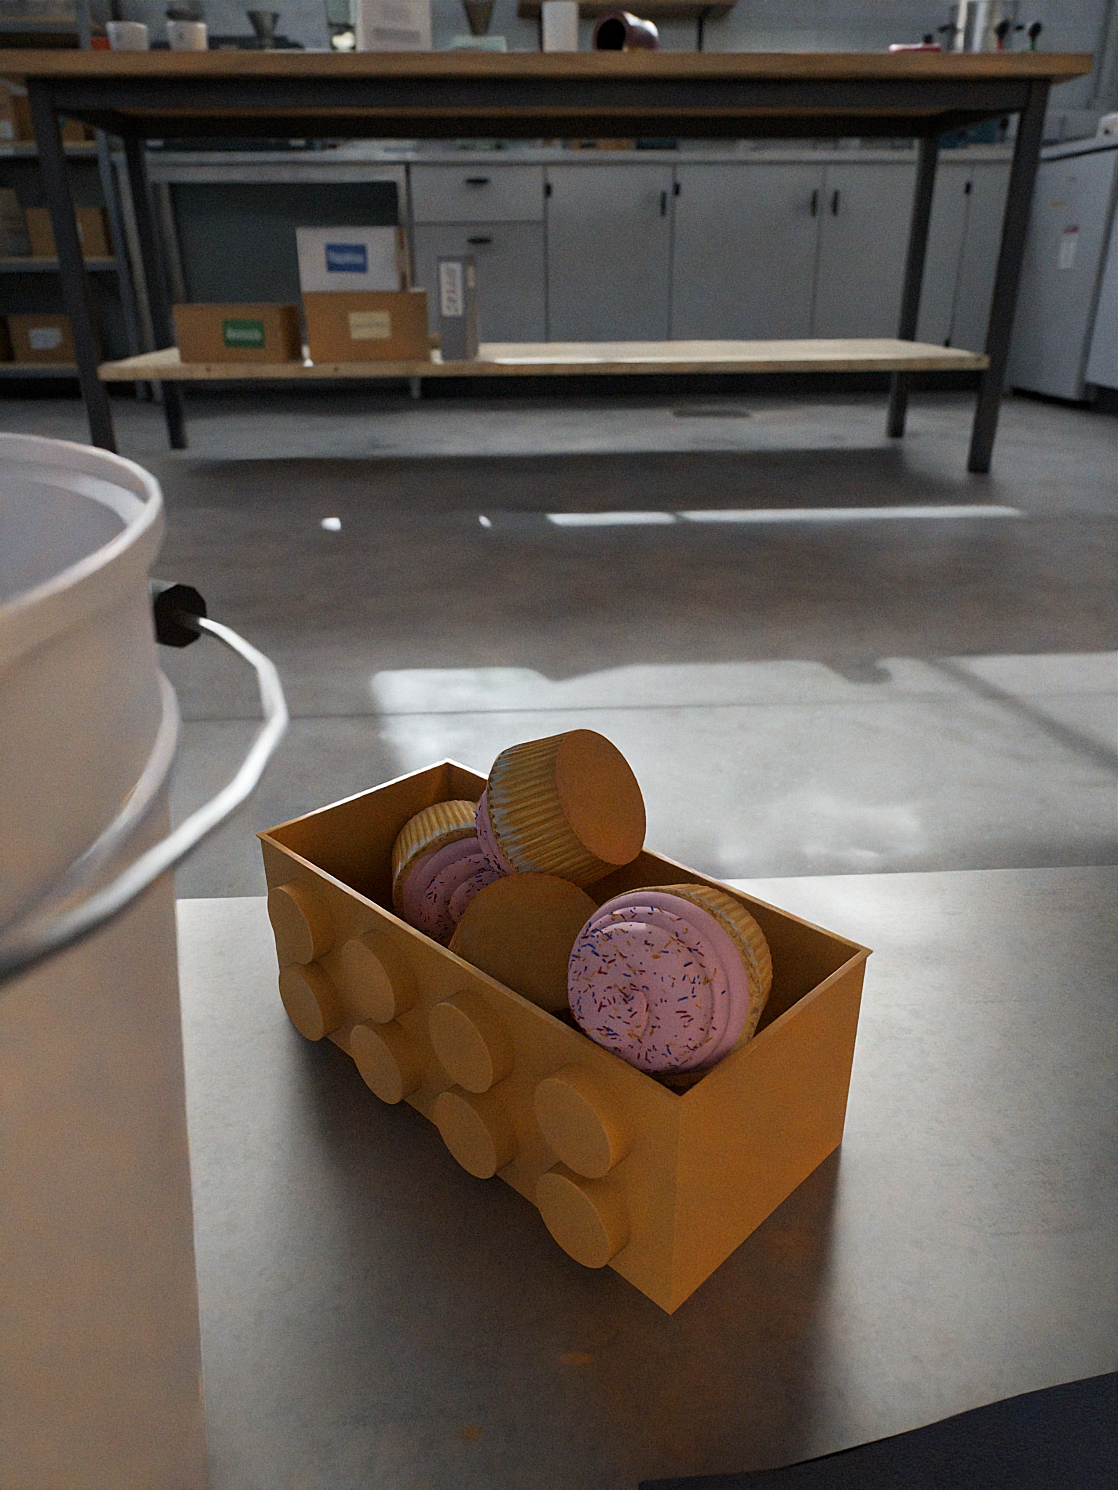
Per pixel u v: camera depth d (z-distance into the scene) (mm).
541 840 381
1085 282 3796
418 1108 406
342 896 397
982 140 4229
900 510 2351
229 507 2433
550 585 1814
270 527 2240
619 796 404
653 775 1132
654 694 1347
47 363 4415
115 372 2545
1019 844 992
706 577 1854
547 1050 330
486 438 3397
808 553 2004
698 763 1159
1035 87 2404
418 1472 284
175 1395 213
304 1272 342
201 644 1541
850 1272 340
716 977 305
